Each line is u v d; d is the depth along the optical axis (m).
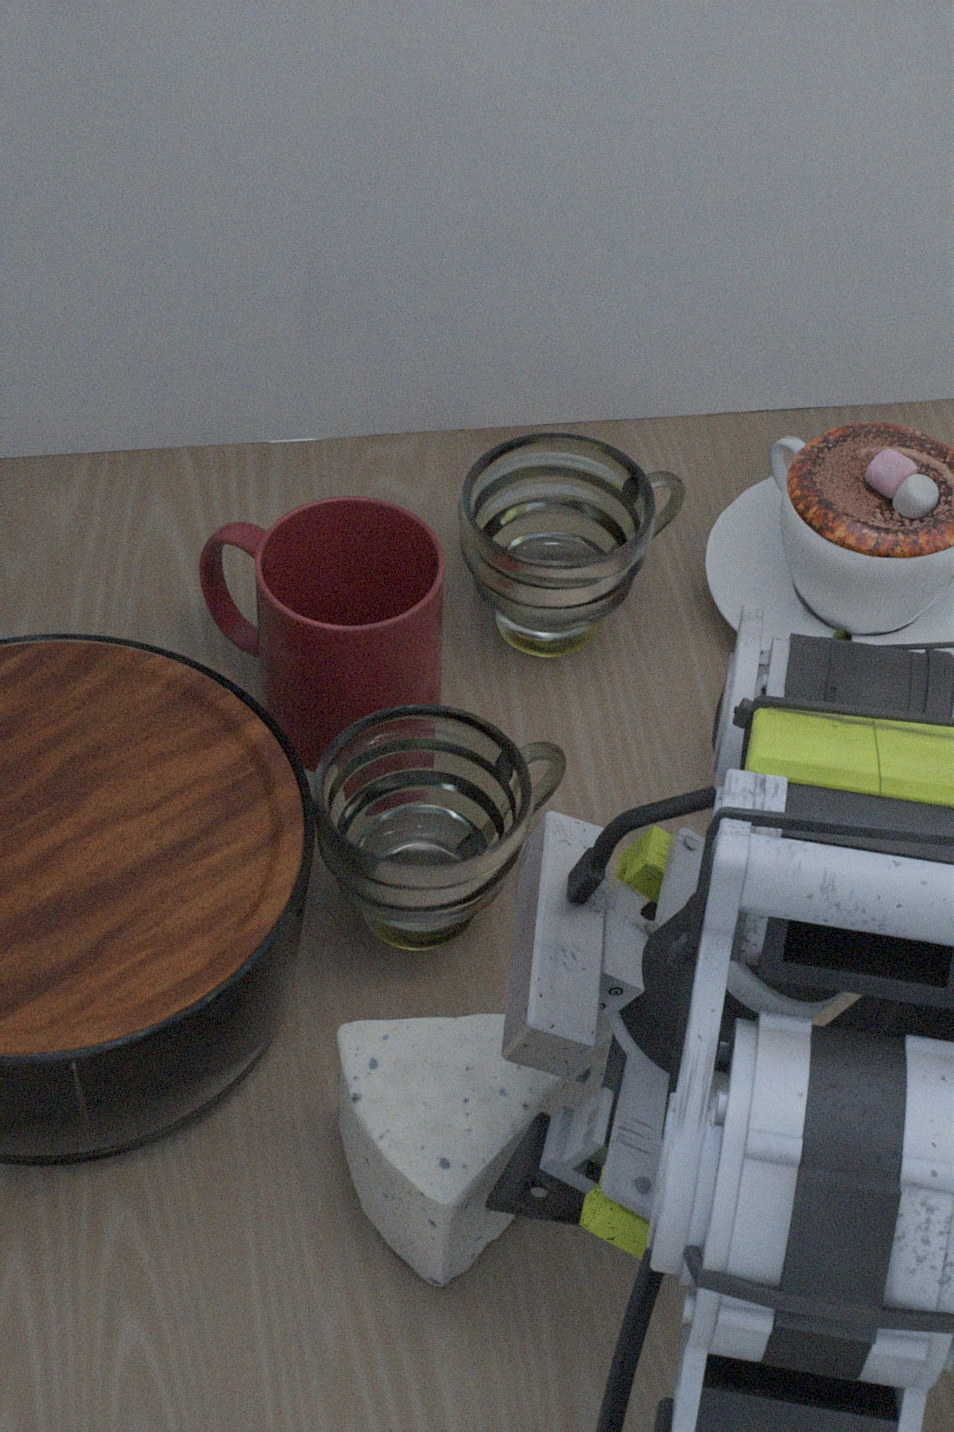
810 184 1.122
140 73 1.030
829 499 1.065
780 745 0.619
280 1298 0.886
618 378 1.197
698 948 0.585
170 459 1.188
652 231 1.131
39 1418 0.851
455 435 1.207
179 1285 0.888
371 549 1.054
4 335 1.126
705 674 1.103
